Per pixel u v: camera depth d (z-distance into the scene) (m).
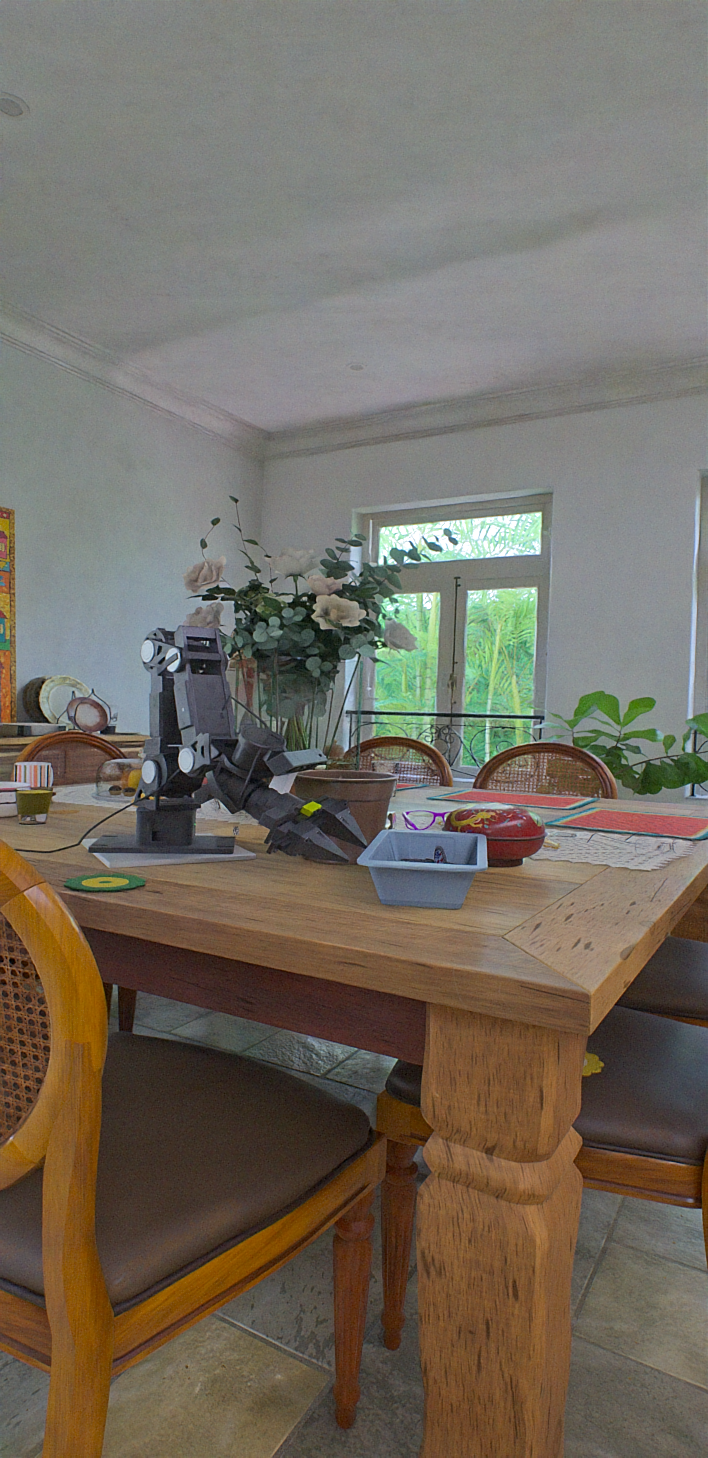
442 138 2.387
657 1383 1.070
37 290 3.330
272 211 2.756
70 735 2.365
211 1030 2.171
